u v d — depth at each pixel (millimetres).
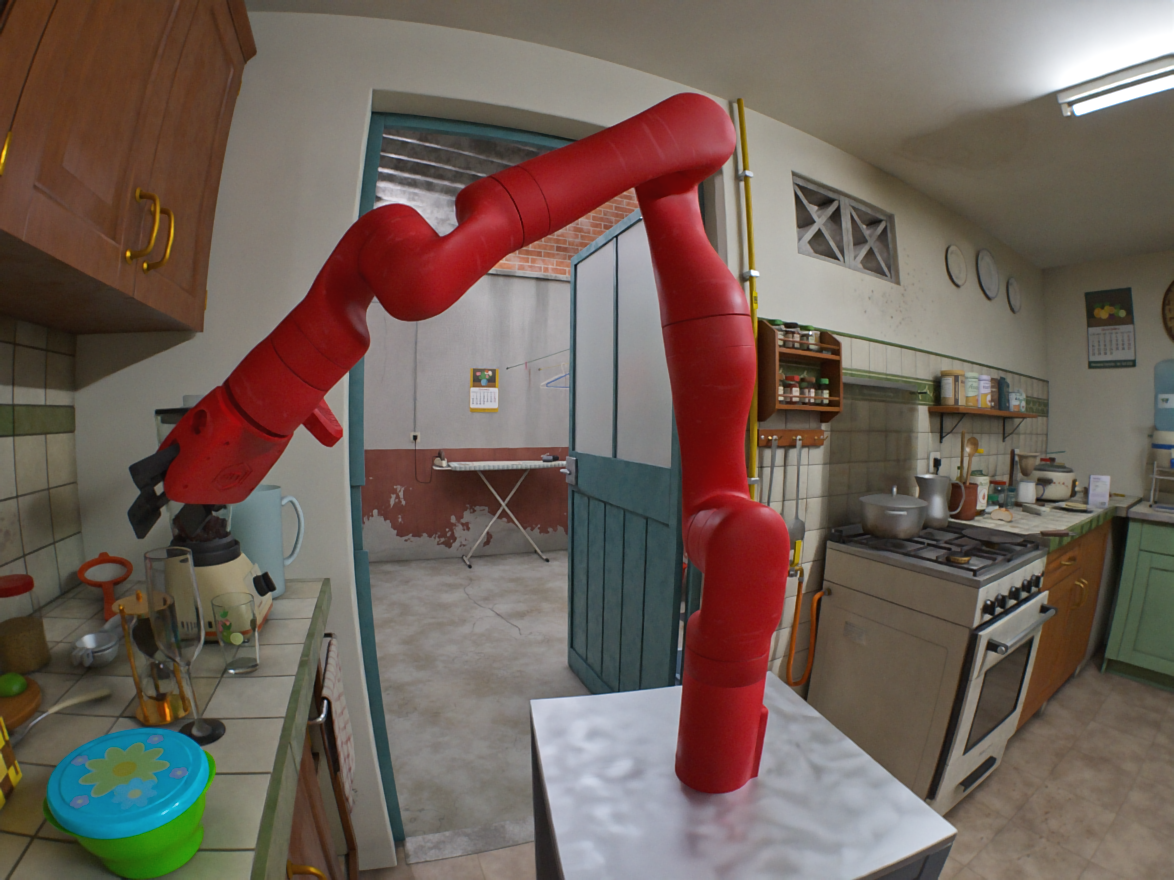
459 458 4444
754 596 467
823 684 1514
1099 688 1598
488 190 373
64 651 519
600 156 401
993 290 2029
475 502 4519
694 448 518
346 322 362
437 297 365
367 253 352
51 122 311
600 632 2109
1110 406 2035
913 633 1215
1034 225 1832
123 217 509
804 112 1378
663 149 417
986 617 1074
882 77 1118
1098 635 1885
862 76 1135
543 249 4767
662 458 1658
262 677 582
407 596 3397
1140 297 1803
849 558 1455
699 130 427
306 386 367
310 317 350
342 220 1003
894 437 1717
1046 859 855
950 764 1049
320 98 950
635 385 1822
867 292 1637
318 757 974
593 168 400
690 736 497
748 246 1382
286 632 735
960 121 1229
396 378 4196
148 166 548
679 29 1058
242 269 928
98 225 456
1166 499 1709
